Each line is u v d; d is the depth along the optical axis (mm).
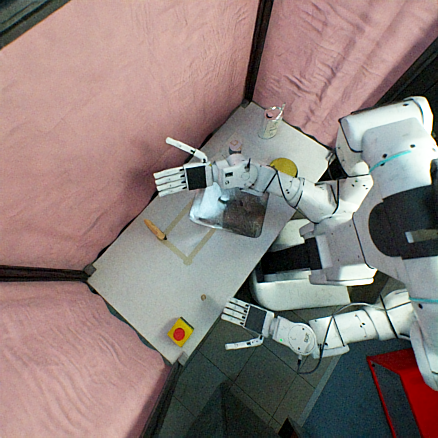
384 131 419
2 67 323
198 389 1418
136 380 580
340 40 696
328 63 769
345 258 569
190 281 876
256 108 1109
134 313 844
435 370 345
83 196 624
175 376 682
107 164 621
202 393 1412
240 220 941
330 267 668
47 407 368
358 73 733
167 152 847
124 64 479
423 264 342
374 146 418
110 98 500
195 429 1134
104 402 457
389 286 1265
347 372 1437
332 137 989
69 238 695
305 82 867
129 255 907
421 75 819
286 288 1229
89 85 447
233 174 626
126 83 512
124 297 861
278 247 1168
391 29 599
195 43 616
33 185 483
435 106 864
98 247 880
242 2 662
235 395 1278
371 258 459
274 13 751
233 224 936
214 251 908
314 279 760
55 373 430
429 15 539
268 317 708
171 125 752
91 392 461
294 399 1399
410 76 622
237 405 1176
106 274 886
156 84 581
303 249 864
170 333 775
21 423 321
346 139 477
